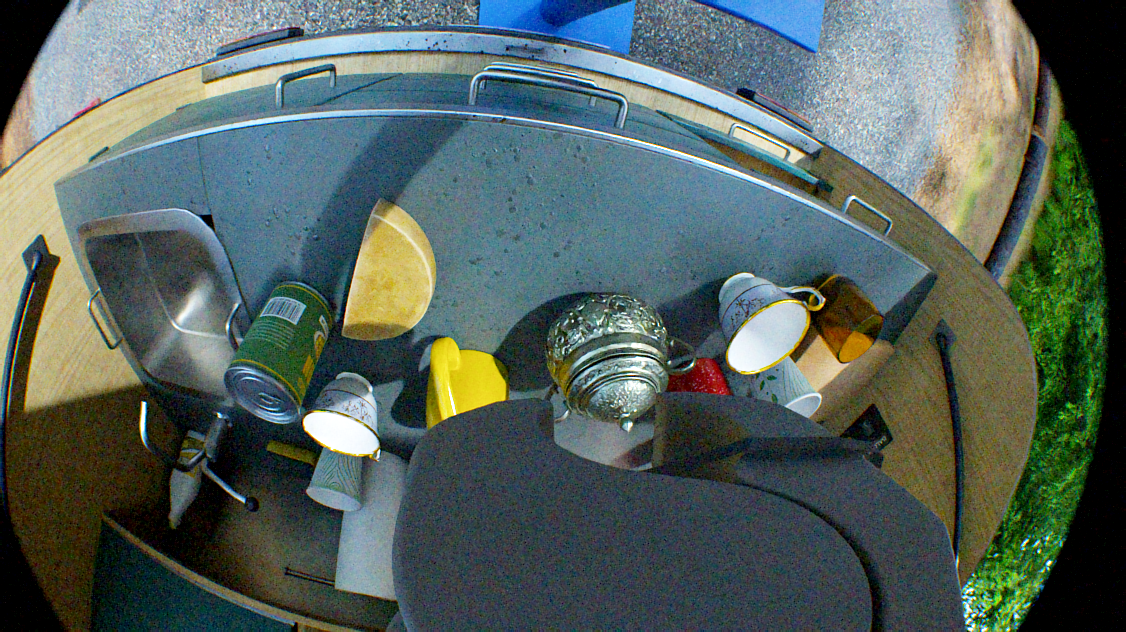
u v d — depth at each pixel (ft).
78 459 0.571
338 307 1.066
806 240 1.010
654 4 2.494
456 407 1.035
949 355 1.070
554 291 1.095
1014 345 0.590
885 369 1.567
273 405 0.829
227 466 1.817
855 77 2.681
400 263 0.875
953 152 2.990
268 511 1.718
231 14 1.805
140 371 1.208
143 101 0.850
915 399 1.290
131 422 1.123
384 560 1.295
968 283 0.938
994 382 0.713
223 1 1.635
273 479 1.897
